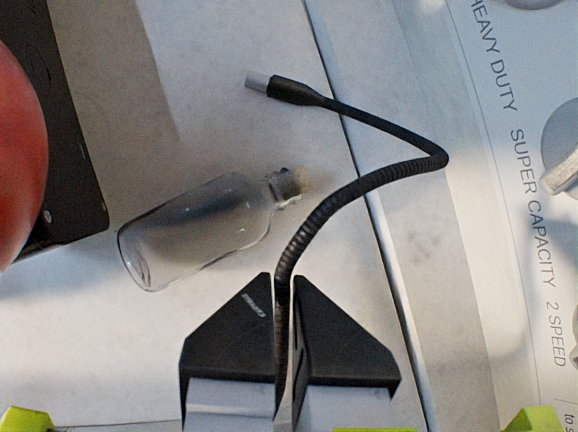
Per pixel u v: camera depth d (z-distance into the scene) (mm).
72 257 228
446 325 258
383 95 242
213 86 230
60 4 216
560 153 178
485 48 200
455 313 258
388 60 241
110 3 220
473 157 229
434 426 267
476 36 202
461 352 261
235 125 233
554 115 176
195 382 106
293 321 151
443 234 253
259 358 111
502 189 219
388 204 248
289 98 227
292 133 237
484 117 215
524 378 242
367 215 250
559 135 176
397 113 244
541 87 183
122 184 229
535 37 176
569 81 170
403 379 257
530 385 239
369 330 251
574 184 177
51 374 232
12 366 229
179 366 105
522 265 222
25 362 229
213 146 233
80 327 232
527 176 204
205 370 106
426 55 232
